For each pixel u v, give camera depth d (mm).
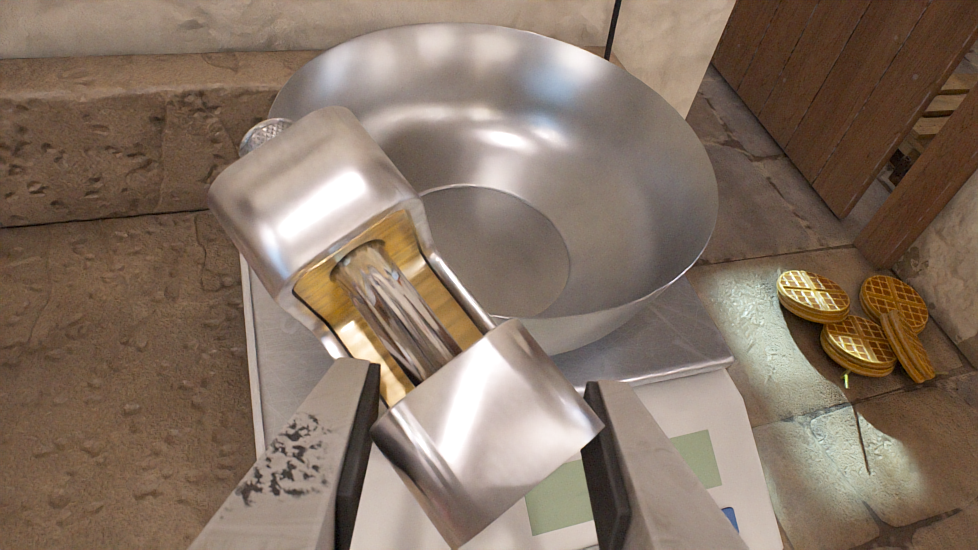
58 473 357
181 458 375
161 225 484
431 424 98
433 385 100
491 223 404
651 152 388
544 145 429
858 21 1802
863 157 1830
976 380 1624
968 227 1625
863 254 1864
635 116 394
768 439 1406
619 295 357
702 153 352
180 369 411
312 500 83
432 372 108
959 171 1570
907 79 1674
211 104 435
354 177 110
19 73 404
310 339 333
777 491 1327
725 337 1579
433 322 112
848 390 1534
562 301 367
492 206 414
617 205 402
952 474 1424
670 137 375
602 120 409
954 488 1401
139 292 443
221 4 437
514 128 430
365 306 112
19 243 452
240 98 438
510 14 508
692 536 86
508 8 504
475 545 313
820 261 1821
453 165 421
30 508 342
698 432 362
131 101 416
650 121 387
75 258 452
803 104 2025
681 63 596
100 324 422
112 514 348
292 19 460
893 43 1703
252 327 353
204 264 468
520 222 409
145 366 408
